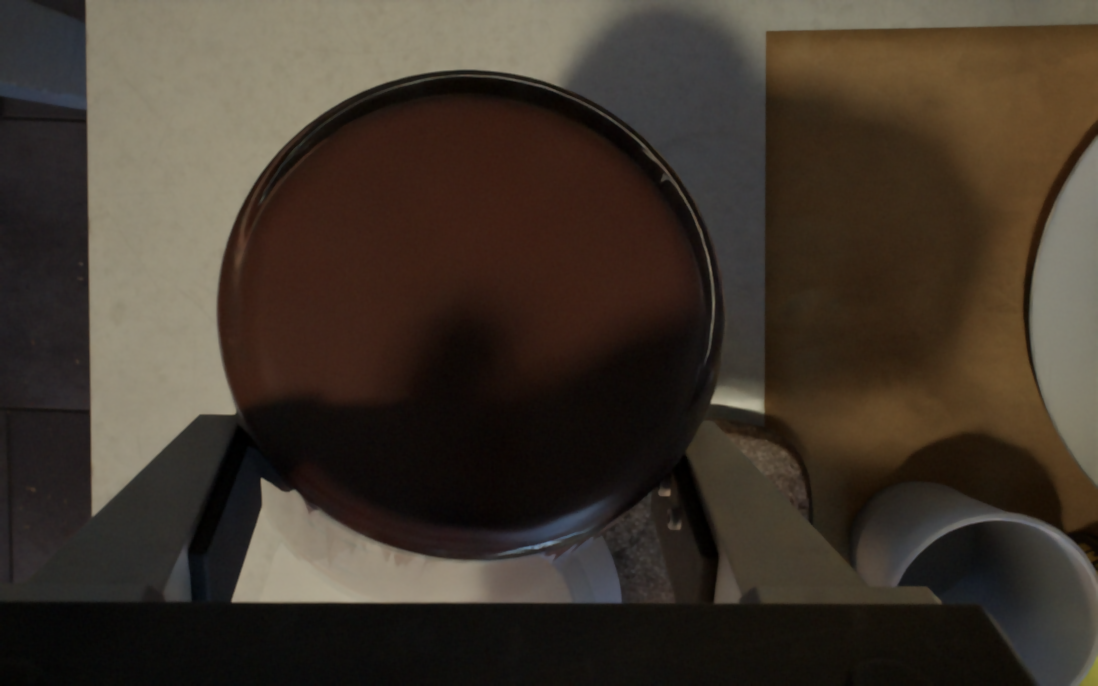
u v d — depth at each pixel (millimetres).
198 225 444
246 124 440
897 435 452
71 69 682
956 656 88
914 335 448
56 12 660
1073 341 431
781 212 442
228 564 134
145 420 454
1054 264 426
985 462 453
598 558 406
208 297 448
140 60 437
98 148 441
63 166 1186
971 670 86
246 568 460
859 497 455
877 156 440
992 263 444
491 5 434
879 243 444
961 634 90
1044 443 452
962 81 436
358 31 436
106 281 447
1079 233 425
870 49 435
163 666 83
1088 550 435
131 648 84
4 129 1182
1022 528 403
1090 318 430
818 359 449
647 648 87
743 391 451
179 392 452
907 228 443
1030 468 454
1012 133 438
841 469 454
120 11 435
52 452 1222
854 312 447
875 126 438
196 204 444
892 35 434
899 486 443
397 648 86
